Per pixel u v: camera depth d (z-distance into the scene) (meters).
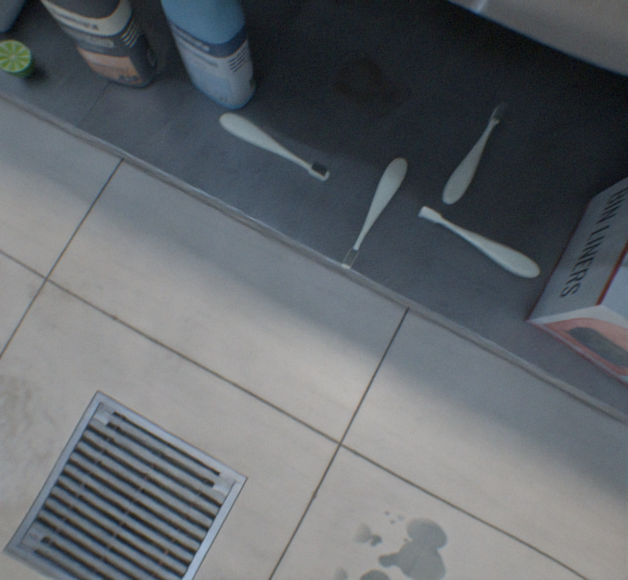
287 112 0.553
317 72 0.562
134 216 0.740
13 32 0.574
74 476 0.689
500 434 0.680
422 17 0.577
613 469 0.669
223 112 0.553
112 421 0.685
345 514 0.661
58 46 0.571
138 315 0.712
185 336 0.706
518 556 0.649
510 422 0.683
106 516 0.667
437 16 0.577
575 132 0.549
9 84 0.562
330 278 0.722
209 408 0.688
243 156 0.543
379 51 0.568
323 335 0.706
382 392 0.691
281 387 0.692
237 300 0.716
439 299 0.513
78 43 0.491
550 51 0.568
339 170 0.540
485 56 0.567
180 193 0.747
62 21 0.461
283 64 0.564
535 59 0.566
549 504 0.661
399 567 0.648
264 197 0.534
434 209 0.531
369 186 0.536
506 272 0.518
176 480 0.681
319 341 0.704
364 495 0.666
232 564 0.649
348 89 0.557
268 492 0.667
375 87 0.559
